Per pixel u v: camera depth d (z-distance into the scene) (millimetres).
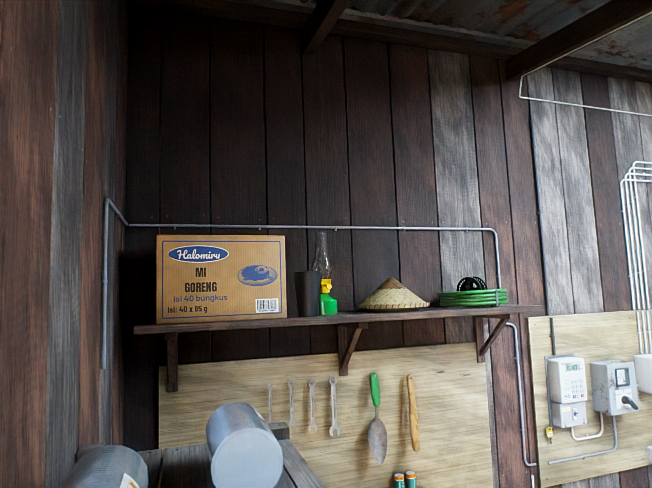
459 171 1803
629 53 1989
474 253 1781
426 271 1708
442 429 1637
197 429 1388
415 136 1760
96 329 928
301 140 1615
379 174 1694
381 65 1750
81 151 793
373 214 1668
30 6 521
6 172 453
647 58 2055
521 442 1751
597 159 2036
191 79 1520
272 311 1285
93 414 891
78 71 768
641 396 1939
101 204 989
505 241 1833
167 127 1479
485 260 1793
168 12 1522
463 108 1843
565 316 1862
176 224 1443
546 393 1791
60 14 651
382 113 1727
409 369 1624
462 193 1795
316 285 1324
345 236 1624
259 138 1569
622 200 2044
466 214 1790
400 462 1574
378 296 1445
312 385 1492
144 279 1406
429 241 1726
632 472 1899
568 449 1793
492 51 1855
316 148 1629
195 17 1548
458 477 1635
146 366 1380
